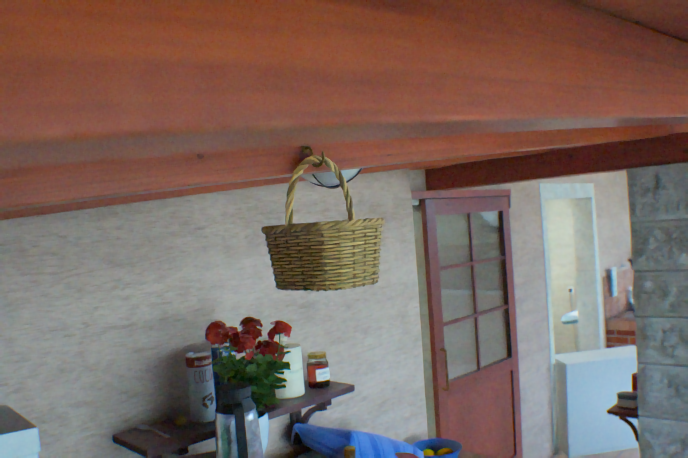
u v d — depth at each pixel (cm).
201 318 188.3
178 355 182.1
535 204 484.3
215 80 30.5
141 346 173.9
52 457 153.9
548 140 190.8
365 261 110.7
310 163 114.9
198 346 187.0
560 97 57.4
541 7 56.0
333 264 106.9
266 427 162.2
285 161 115.6
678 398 278.9
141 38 27.7
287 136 38.9
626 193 629.1
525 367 462.1
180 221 185.0
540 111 54.3
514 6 52.3
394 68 40.2
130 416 170.1
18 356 149.9
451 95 44.6
